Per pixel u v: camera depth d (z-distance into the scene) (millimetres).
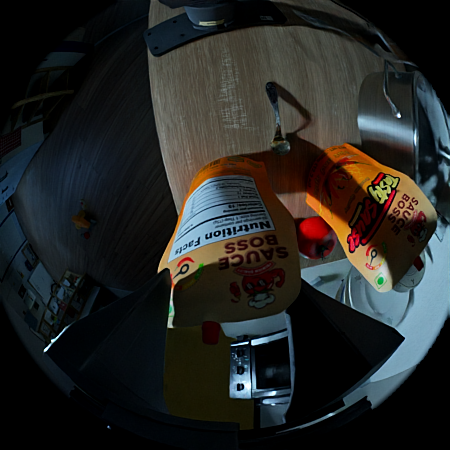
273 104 166
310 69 134
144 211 1222
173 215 1238
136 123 856
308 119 178
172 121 186
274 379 410
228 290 74
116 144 921
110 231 1351
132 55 543
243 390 328
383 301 202
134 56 553
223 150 209
